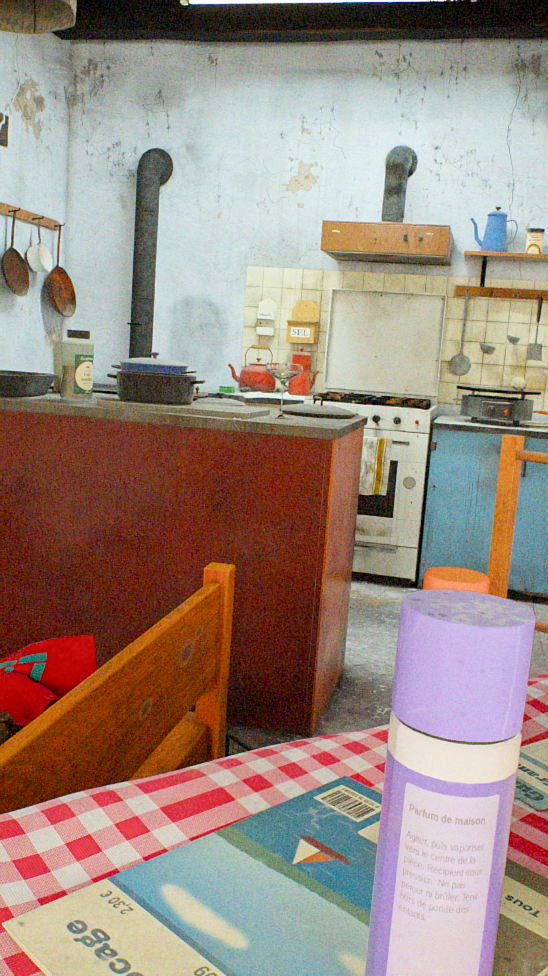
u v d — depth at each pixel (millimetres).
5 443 2637
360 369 4694
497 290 4535
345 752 711
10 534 2674
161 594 2592
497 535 2114
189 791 630
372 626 3641
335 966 465
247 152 4744
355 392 4722
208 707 1574
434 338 4596
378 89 4554
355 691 2921
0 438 2639
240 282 4843
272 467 2468
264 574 2514
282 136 4694
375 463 4162
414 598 386
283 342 4829
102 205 4954
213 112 4755
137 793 620
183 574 2568
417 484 4195
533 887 549
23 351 4704
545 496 4091
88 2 4544
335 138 4633
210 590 1483
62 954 458
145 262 4766
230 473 2497
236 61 4690
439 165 4535
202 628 1451
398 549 4261
